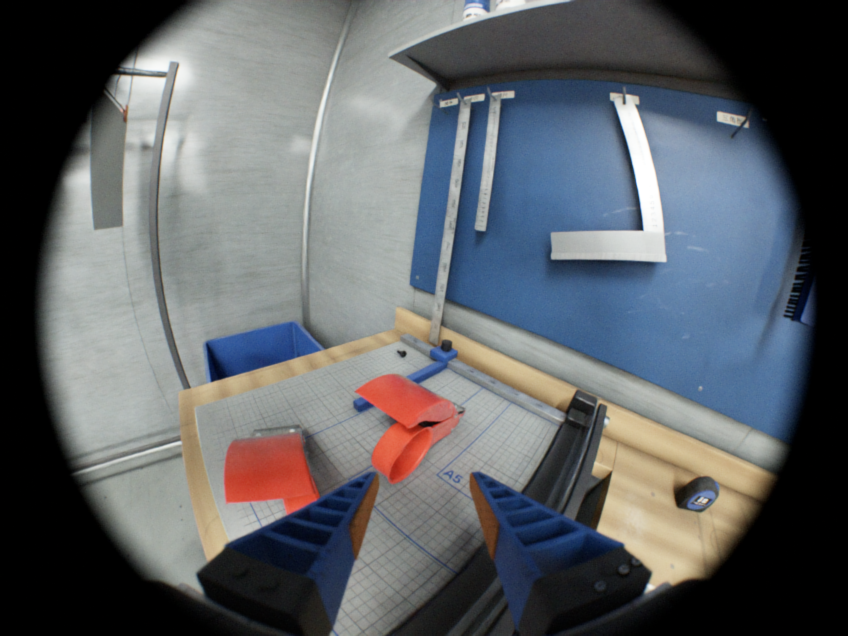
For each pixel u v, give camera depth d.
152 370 0.684
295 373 0.491
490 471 0.274
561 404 0.455
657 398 0.332
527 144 0.419
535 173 0.428
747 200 0.141
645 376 0.342
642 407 0.357
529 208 0.457
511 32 0.241
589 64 0.254
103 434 0.419
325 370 0.438
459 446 0.314
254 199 0.923
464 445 0.317
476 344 0.585
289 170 0.996
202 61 0.387
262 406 0.314
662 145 0.232
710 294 0.231
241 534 0.128
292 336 1.253
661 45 0.118
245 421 0.276
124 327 0.538
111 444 0.449
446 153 0.556
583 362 0.449
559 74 0.319
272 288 1.157
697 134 0.172
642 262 0.325
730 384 0.200
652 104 0.211
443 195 0.591
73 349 0.318
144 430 0.631
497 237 0.521
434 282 0.665
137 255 0.539
